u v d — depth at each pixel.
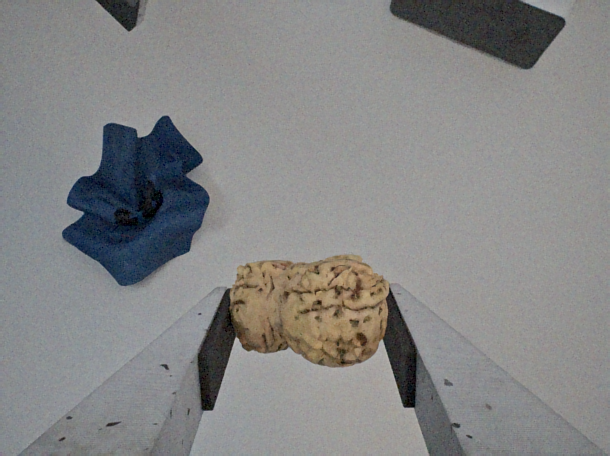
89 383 0.406
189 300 0.429
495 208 0.464
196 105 0.482
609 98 0.503
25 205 0.447
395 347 0.096
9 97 0.477
